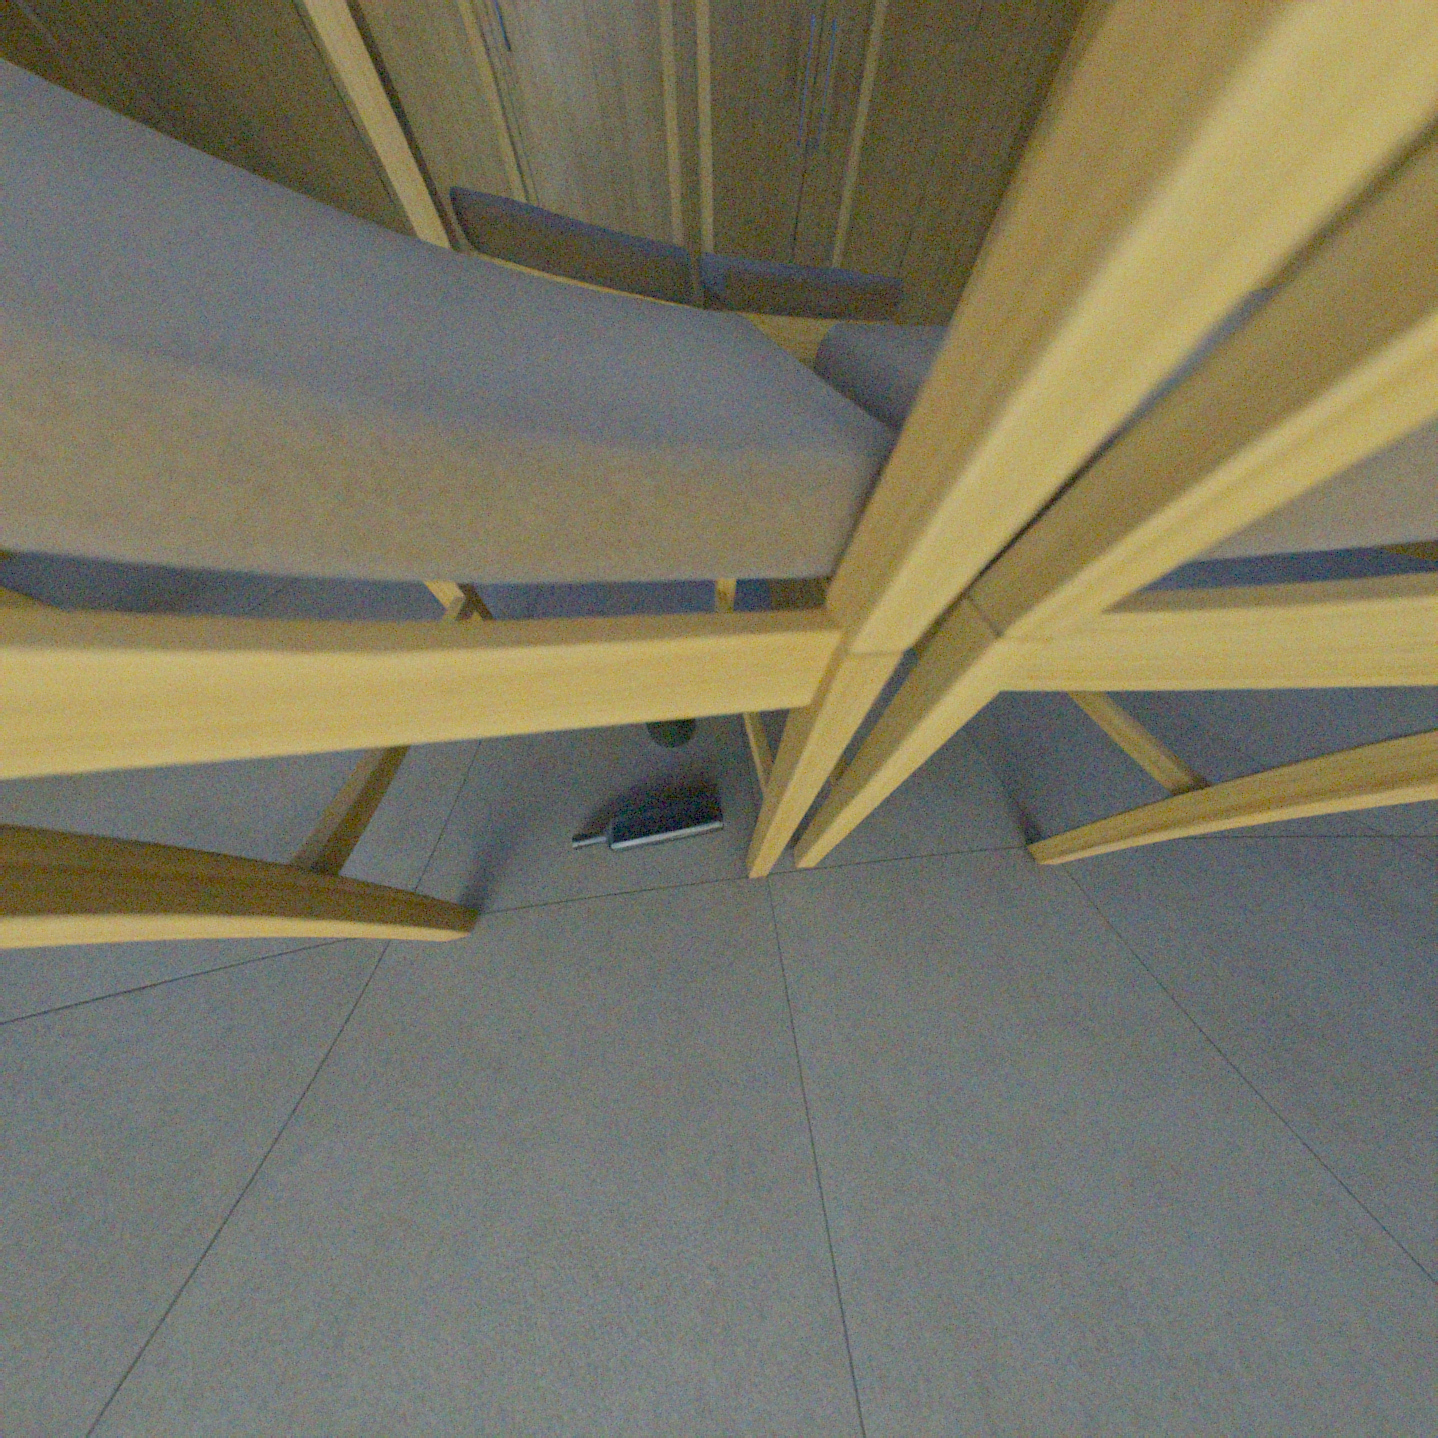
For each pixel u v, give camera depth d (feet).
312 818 1.463
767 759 1.068
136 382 0.279
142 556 0.346
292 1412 0.862
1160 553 0.351
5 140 0.514
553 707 0.439
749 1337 0.889
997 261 0.219
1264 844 1.722
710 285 2.687
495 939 1.242
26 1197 1.006
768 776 1.031
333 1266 0.925
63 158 0.535
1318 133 0.165
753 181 5.347
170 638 0.324
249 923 0.721
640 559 0.383
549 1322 0.886
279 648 0.328
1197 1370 0.965
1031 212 0.205
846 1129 1.044
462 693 0.392
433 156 5.137
